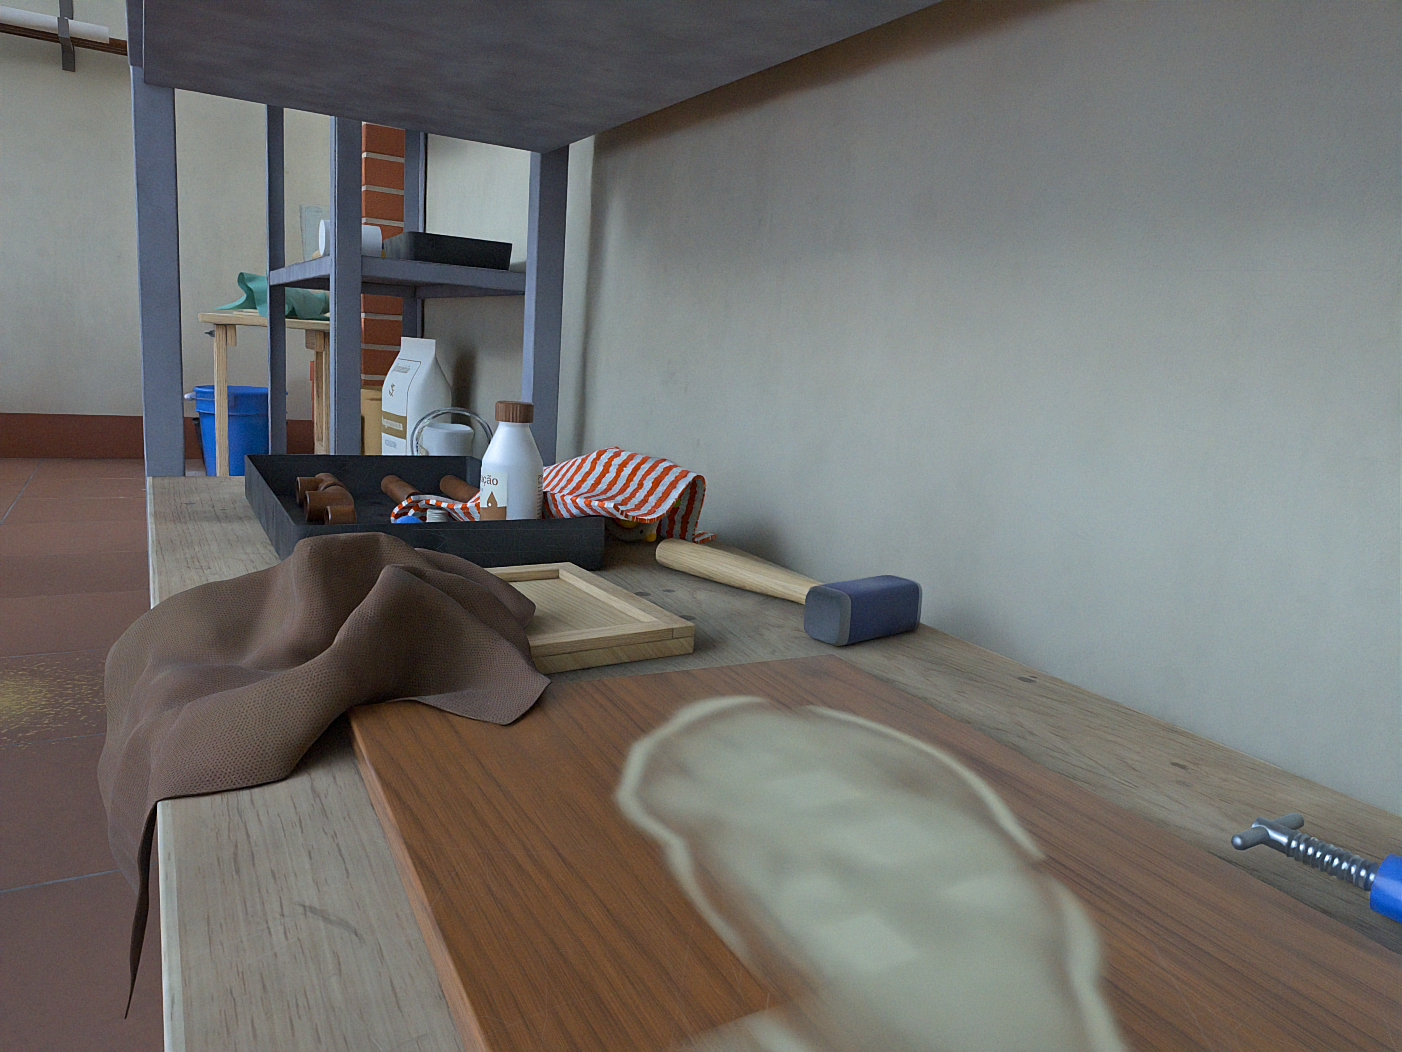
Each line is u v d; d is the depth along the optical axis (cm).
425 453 176.4
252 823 38.6
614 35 80.2
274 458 108.2
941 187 80.0
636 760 43.4
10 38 254.4
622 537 98.5
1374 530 52.5
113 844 50.6
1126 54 64.7
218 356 219.3
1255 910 34.8
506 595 62.7
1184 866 37.6
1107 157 66.2
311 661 45.6
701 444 115.9
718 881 34.1
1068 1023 28.0
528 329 140.0
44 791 88.4
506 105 107.4
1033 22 71.3
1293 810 46.8
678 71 89.3
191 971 29.7
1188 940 32.6
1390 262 51.4
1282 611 56.9
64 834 81.5
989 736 53.5
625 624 62.7
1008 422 74.6
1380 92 51.6
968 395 78.1
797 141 97.2
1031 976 29.9
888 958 30.3
